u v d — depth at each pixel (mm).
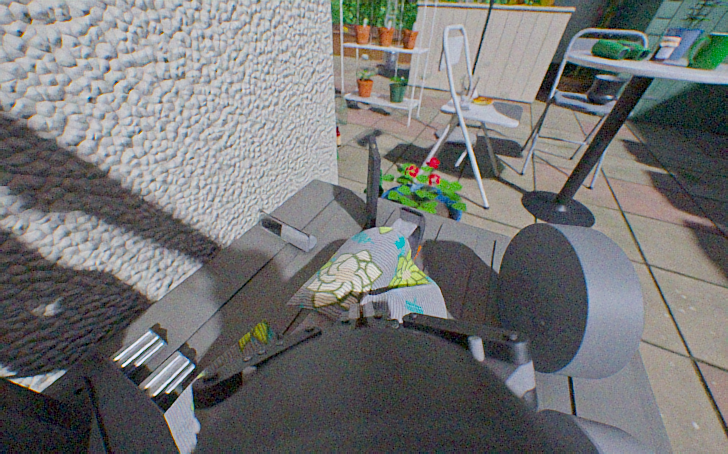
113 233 279
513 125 1188
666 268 1154
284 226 382
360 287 221
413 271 298
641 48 955
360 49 5273
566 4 3184
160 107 282
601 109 1425
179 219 341
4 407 161
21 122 201
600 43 1027
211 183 367
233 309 309
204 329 289
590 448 139
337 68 4453
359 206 471
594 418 236
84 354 290
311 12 437
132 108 260
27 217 219
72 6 206
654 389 776
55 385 217
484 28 1728
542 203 1478
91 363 231
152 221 311
